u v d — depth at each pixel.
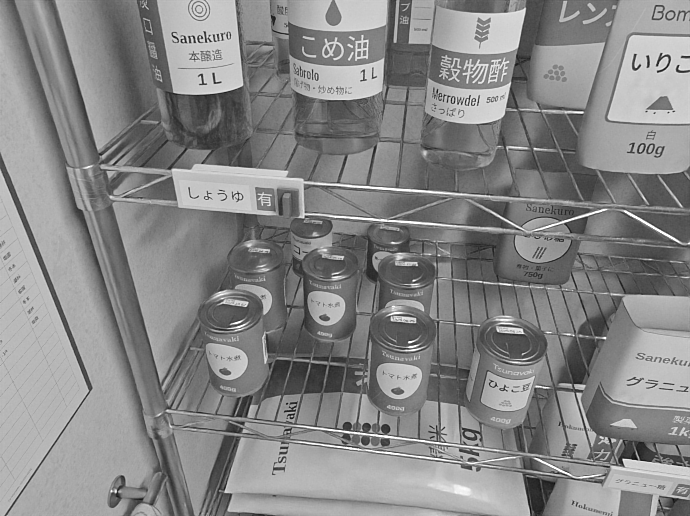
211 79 0.444
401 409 0.634
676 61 0.415
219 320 0.612
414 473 0.820
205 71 0.439
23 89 0.434
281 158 0.921
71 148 0.440
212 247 0.896
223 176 0.442
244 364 0.631
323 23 0.412
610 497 0.749
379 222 0.454
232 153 0.928
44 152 0.464
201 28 0.420
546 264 0.827
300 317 1.129
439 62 0.415
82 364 0.535
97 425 0.590
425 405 0.910
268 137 0.902
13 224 0.424
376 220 0.454
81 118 0.432
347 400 0.913
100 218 0.480
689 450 0.856
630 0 0.402
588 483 0.756
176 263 0.756
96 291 0.562
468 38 0.393
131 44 0.589
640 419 0.596
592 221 0.915
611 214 0.903
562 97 0.582
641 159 0.453
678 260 0.937
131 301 0.540
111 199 0.475
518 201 0.426
